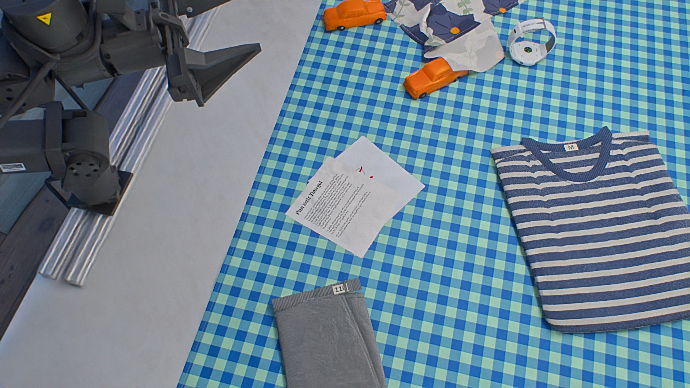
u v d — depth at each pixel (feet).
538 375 2.263
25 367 2.305
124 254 2.542
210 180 2.724
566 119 2.869
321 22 3.216
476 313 2.388
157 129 2.842
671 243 2.476
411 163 2.753
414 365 2.287
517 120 2.870
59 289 2.466
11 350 2.340
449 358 2.299
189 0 2.037
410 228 2.584
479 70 3.011
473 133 2.834
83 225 2.600
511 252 2.521
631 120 2.861
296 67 3.062
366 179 2.708
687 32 3.147
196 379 2.271
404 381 2.258
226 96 2.971
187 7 2.064
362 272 2.483
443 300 2.417
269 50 3.123
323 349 2.269
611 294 2.370
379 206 2.636
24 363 2.313
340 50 3.112
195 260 2.524
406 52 3.100
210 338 2.350
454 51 3.088
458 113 2.895
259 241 2.561
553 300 2.349
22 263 5.577
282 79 3.022
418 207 2.636
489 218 2.604
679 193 2.655
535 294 2.426
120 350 2.334
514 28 2.924
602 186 2.646
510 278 2.462
